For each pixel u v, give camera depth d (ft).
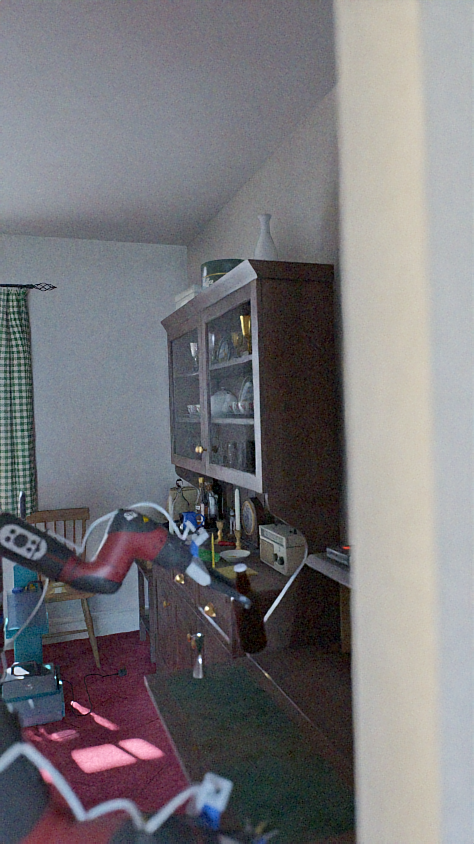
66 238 12.529
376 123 1.599
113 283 12.871
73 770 7.934
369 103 1.627
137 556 4.415
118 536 4.332
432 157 1.423
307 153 7.633
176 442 10.839
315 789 3.703
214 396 9.004
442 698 1.437
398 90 1.501
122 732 8.860
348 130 1.737
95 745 8.528
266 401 6.640
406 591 1.543
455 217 1.447
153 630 11.319
